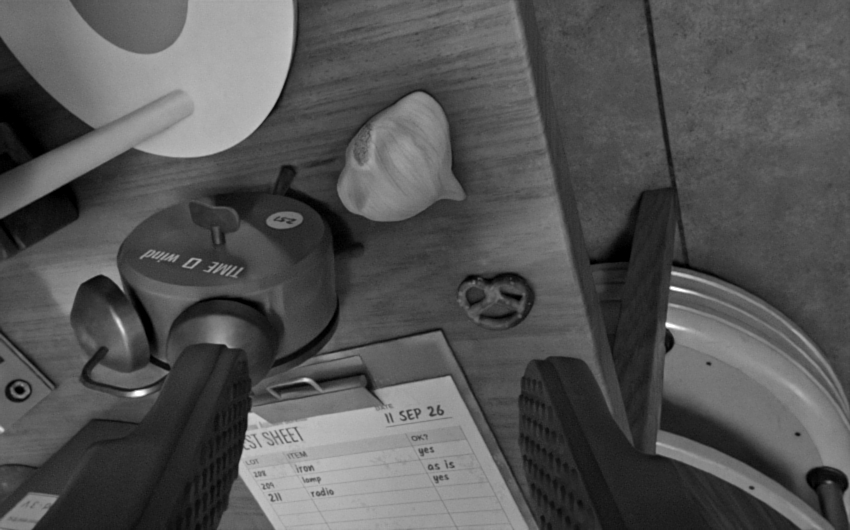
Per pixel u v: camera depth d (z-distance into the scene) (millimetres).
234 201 395
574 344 407
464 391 449
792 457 1053
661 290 882
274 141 409
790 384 1004
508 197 375
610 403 420
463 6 336
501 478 471
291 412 503
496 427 458
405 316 439
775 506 806
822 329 1160
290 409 499
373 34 357
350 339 465
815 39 973
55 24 400
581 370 135
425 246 409
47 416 623
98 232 494
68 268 522
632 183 1144
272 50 363
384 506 527
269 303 331
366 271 432
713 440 1084
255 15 356
